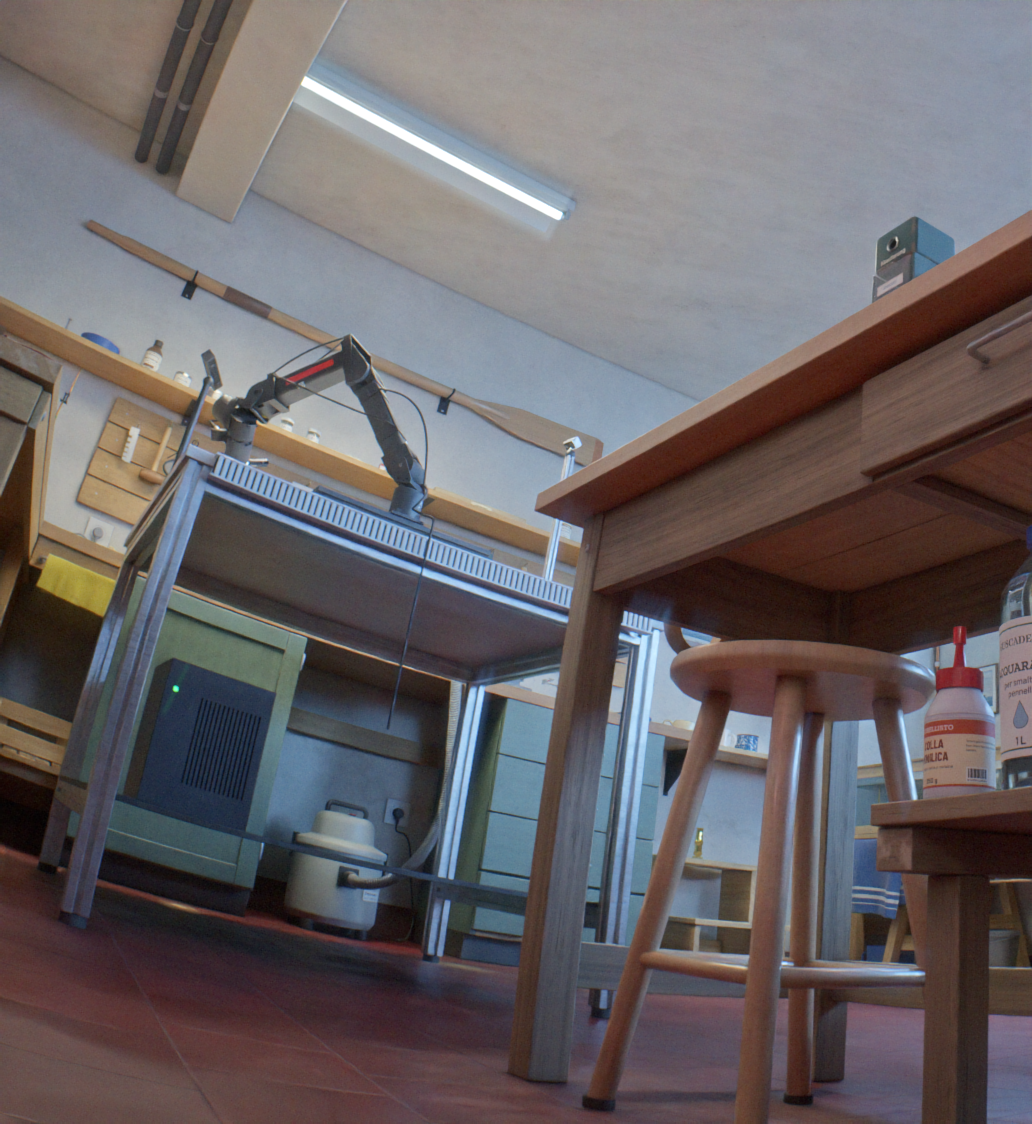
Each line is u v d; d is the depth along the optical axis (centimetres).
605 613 128.9
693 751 106.3
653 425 433.7
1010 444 92.8
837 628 153.8
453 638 235.8
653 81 303.2
